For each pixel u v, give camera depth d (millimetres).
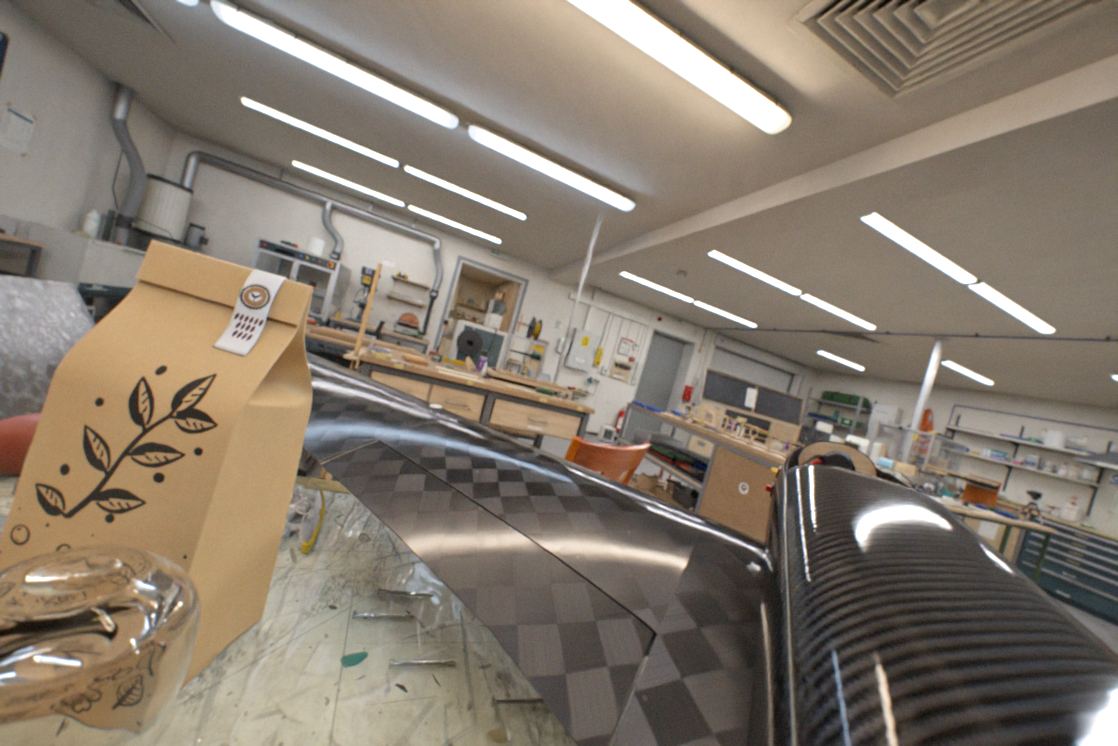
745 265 3363
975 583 189
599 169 2464
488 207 3765
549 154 2454
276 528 264
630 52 1516
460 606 348
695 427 2896
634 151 2164
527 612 213
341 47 1981
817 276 3182
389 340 5103
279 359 245
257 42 2142
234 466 210
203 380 208
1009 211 1801
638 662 189
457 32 1663
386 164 3399
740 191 2263
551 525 284
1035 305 2630
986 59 1167
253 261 3879
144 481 201
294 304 229
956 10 1070
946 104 1360
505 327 5802
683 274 4022
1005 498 4784
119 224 3436
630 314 6227
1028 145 1275
